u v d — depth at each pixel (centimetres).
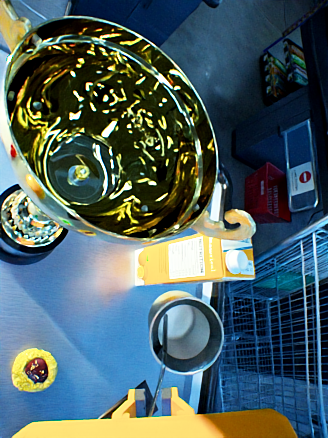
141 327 52.3
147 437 18.9
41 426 20.0
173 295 36.6
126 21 152.4
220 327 31.9
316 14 192.3
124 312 50.9
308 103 181.4
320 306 139.0
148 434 19.1
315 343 135.7
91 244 50.0
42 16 52.9
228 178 73.1
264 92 287.7
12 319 40.0
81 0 143.2
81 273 47.7
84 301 47.0
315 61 180.3
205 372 56.3
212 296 62.3
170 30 155.8
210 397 54.1
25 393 38.7
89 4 144.7
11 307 40.3
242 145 220.5
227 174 73.2
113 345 48.3
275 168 224.8
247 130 220.6
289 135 196.7
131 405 23.4
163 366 27.9
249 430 19.2
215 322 32.5
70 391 42.4
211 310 32.1
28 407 38.6
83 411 42.8
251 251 41.1
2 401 37.0
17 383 37.5
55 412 40.4
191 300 32.3
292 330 132.7
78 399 42.8
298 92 190.3
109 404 45.5
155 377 51.7
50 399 40.5
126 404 23.3
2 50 47.8
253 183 224.2
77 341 44.9
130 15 148.9
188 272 41.9
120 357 48.6
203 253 40.0
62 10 56.1
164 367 27.8
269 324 141.5
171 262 45.3
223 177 73.0
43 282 43.8
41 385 38.8
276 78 288.4
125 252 53.7
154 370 51.9
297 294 150.4
